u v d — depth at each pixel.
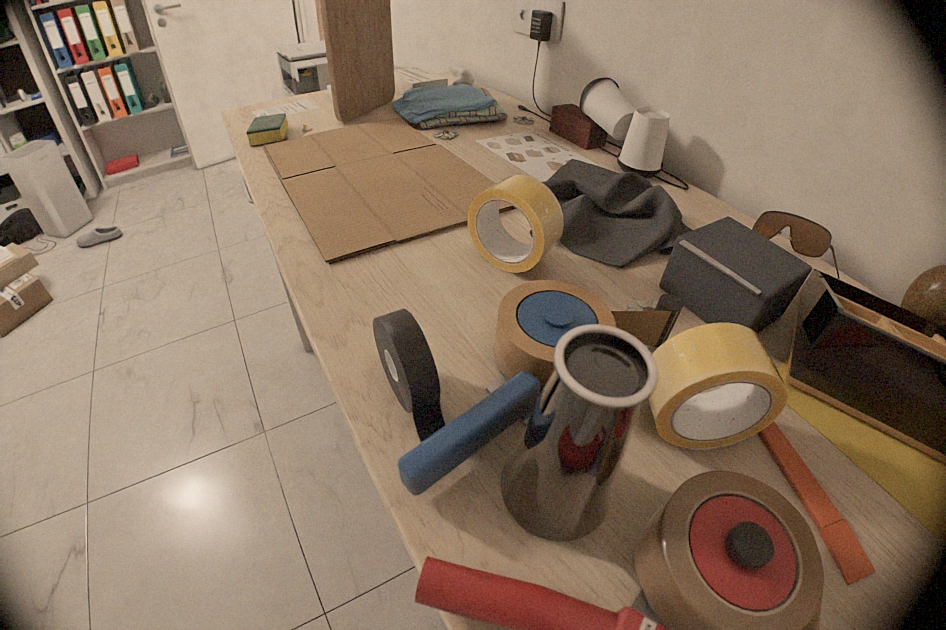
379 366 0.409
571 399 0.216
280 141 0.816
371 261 0.531
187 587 0.975
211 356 1.562
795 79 0.523
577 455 0.231
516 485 0.292
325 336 0.436
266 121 0.837
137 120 2.713
